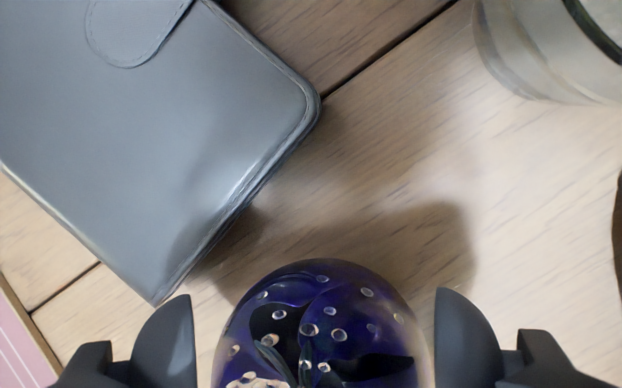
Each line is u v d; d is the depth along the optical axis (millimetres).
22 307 195
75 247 190
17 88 166
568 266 166
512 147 163
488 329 97
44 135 166
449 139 166
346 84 169
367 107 168
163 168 162
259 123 156
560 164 162
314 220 176
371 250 174
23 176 169
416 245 172
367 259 175
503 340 172
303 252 178
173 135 160
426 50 164
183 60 157
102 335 193
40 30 162
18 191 190
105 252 168
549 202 164
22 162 169
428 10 162
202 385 190
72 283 194
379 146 169
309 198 175
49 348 196
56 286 193
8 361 194
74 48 161
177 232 164
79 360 86
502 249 168
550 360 79
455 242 170
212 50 155
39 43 163
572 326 168
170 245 165
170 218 164
